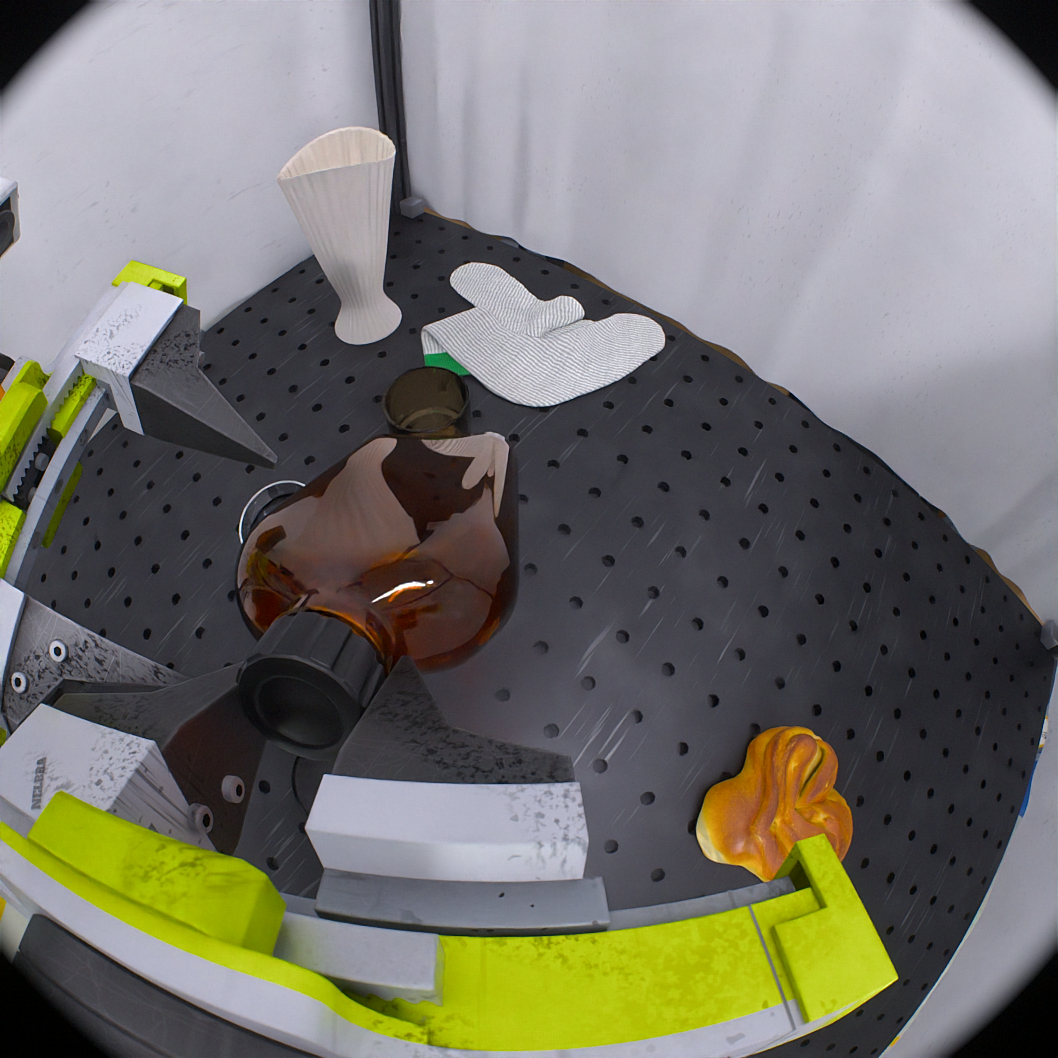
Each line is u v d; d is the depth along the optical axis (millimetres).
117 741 60
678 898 327
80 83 180
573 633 432
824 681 417
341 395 539
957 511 496
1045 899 169
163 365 132
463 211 699
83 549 432
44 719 58
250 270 598
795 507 502
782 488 512
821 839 58
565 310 568
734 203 441
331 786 62
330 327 590
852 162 311
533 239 661
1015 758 359
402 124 584
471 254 670
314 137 527
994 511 437
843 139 301
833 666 435
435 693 403
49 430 113
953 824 333
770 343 542
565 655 423
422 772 70
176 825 63
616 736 393
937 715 395
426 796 63
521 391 544
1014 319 291
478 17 384
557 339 544
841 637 437
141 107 282
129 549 438
